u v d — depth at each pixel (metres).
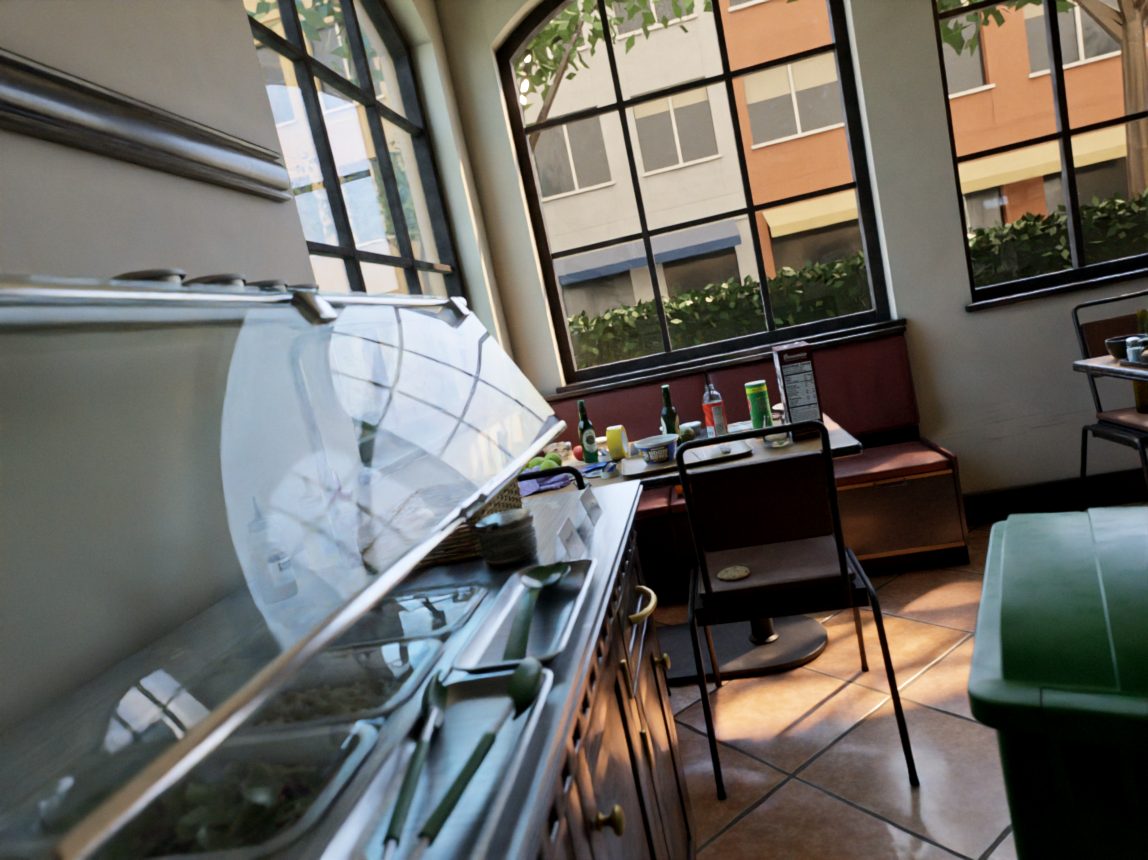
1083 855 0.699
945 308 3.149
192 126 1.395
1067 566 0.806
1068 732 0.653
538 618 0.860
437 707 0.670
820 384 3.196
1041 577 0.799
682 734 2.112
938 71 3.019
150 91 1.328
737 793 1.814
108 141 1.194
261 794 0.610
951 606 2.544
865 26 3.034
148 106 1.283
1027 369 3.136
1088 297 3.061
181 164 1.340
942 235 3.108
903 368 3.137
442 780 0.571
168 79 1.383
